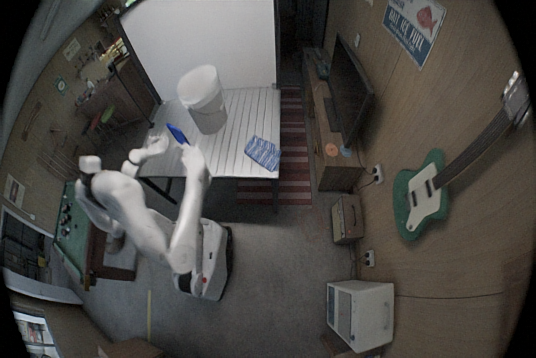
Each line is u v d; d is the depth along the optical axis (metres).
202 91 0.843
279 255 1.517
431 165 0.469
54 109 0.949
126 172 0.673
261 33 0.909
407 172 0.648
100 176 0.355
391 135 0.886
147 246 0.370
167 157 1.129
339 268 1.419
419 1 0.304
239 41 0.962
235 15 0.795
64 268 1.438
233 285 1.443
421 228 0.529
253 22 0.842
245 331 1.279
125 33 0.686
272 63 1.111
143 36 0.778
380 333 0.630
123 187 0.367
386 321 0.650
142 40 0.803
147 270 1.512
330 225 1.575
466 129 0.281
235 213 1.695
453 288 0.311
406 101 0.679
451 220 0.392
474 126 0.232
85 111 1.787
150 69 1.055
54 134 1.066
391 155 0.905
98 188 0.342
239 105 1.242
